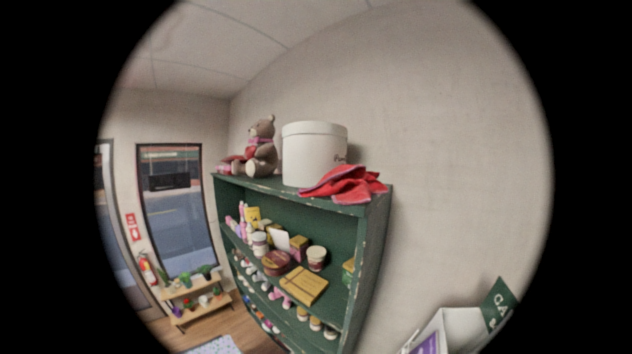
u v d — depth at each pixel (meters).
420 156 0.407
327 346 0.389
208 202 1.335
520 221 0.182
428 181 0.398
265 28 0.516
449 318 0.201
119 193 0.475
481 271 0.263
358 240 0.243
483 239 0.275
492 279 0.224
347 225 0.586
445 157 0.357
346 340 0.301
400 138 0.441
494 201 0.256
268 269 0.518
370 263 0.311
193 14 0.239
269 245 0.780
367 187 0.277
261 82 0.948
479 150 0.283
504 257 0.209
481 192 0.287
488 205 0.271
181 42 0.371
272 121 0.620
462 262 0.317
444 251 0.363
